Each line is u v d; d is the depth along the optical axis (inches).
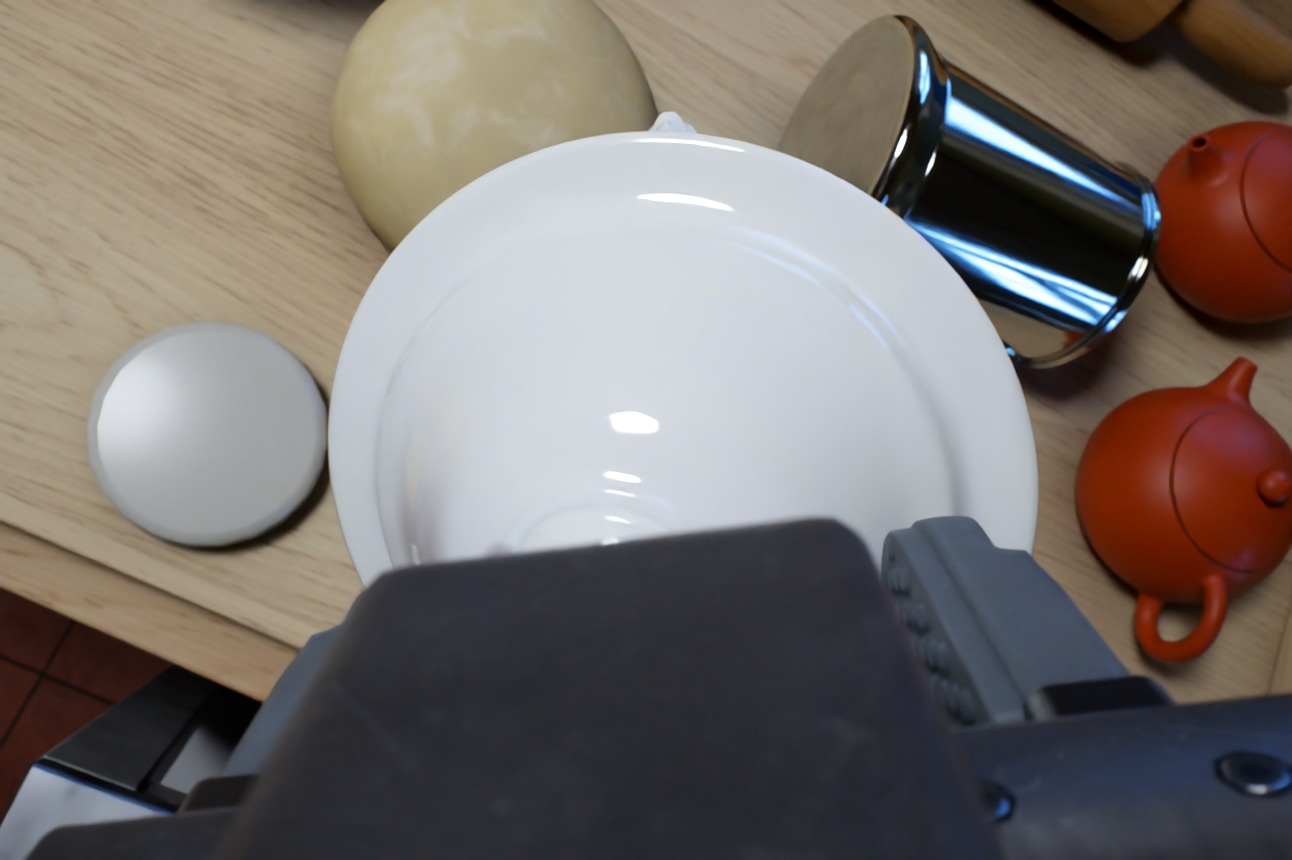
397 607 2.40
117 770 16.98
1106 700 3.45
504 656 2.12
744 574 2.31
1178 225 18.52
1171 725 2.97
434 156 13.78
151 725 21.61
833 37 18.59
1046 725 3.04
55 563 14.64
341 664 2.20
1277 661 19.27
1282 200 17.65
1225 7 19.21
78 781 15.56
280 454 14.41
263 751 3.94
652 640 2.10
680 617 2.17
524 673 2.05
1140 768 2.82
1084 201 15.15
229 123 15.41
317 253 15.50
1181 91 20.70
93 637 42.71
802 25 18.44
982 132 14.48
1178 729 2.95
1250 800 2.65
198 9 15.52
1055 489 18.53
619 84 14.62
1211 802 2.66
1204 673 18.86
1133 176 16.16
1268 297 18.26
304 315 15.31
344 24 16.11
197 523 13.98
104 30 15.10
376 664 2.17
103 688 42.55
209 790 3.67
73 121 14.80
